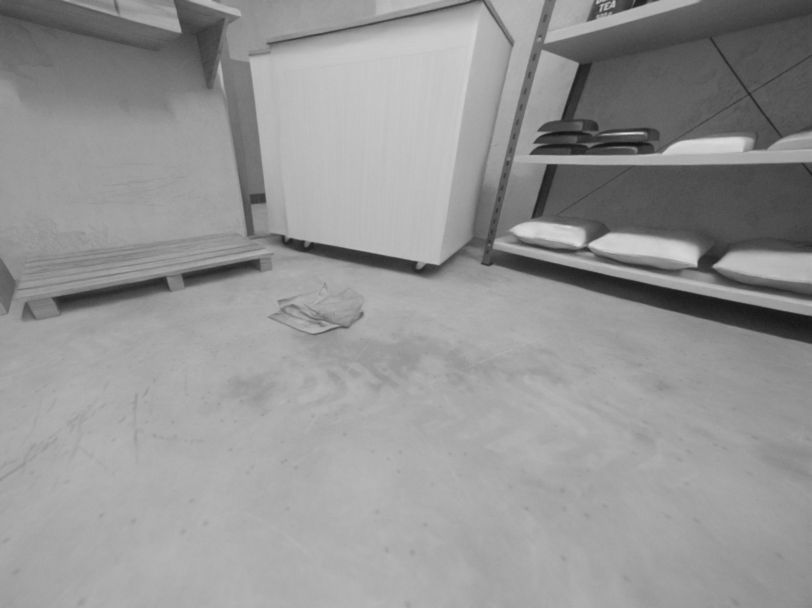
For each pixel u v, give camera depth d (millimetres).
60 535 454
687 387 744
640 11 934
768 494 531
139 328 942
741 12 960
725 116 1168
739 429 642
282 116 1341
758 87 1114
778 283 934
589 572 423
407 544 440
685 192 1276
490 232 1419
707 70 1171
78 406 662
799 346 911
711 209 1244
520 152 1644
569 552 440
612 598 403
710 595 415
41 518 474
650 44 1166
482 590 400
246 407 662
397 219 1261
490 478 527
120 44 1210
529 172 1641
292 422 628
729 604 410
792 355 872
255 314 1030
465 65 952
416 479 523
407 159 1147
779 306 910
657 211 1344
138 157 1351
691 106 1212
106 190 1326
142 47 1225
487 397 698
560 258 1244
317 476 525
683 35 1102
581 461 561
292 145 1373
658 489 524
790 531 486
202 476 524
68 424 621
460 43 939
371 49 1065
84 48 1162
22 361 798
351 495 498
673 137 1259
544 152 1221
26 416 641
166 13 1016
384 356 832
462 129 1045
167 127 1375
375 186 1252
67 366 780
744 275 965
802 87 1066
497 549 438
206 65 1347
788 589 428
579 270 1441
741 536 475
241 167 1753
